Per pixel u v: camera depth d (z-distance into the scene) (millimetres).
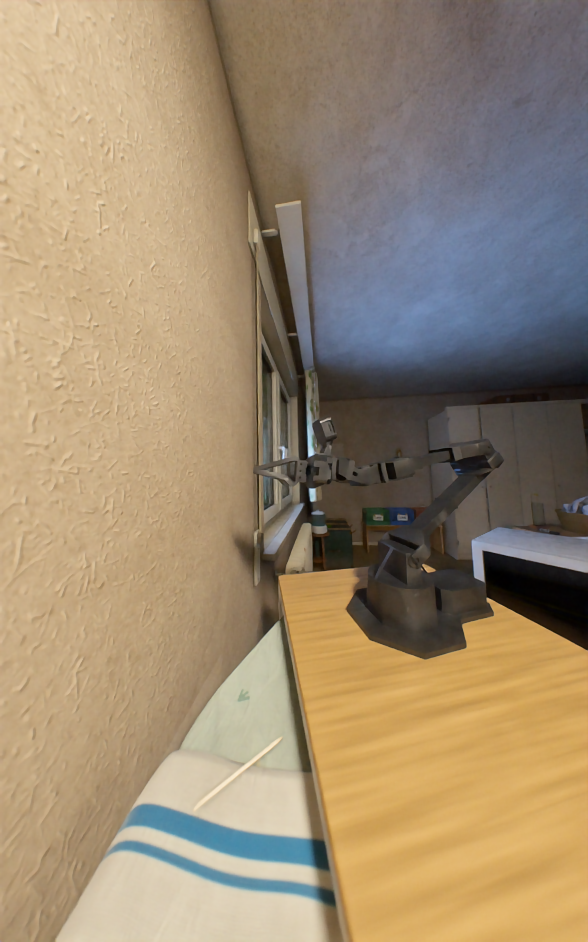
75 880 229
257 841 214
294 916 177
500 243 1280
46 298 221
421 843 173
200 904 183
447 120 827
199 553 476
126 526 302
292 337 2110
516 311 1834
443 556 3124
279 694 358
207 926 174
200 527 483
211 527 531
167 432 389
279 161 924
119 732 282
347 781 209
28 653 199
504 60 708
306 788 249
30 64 214
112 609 278
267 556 945
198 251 513
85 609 247
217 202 624
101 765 259
